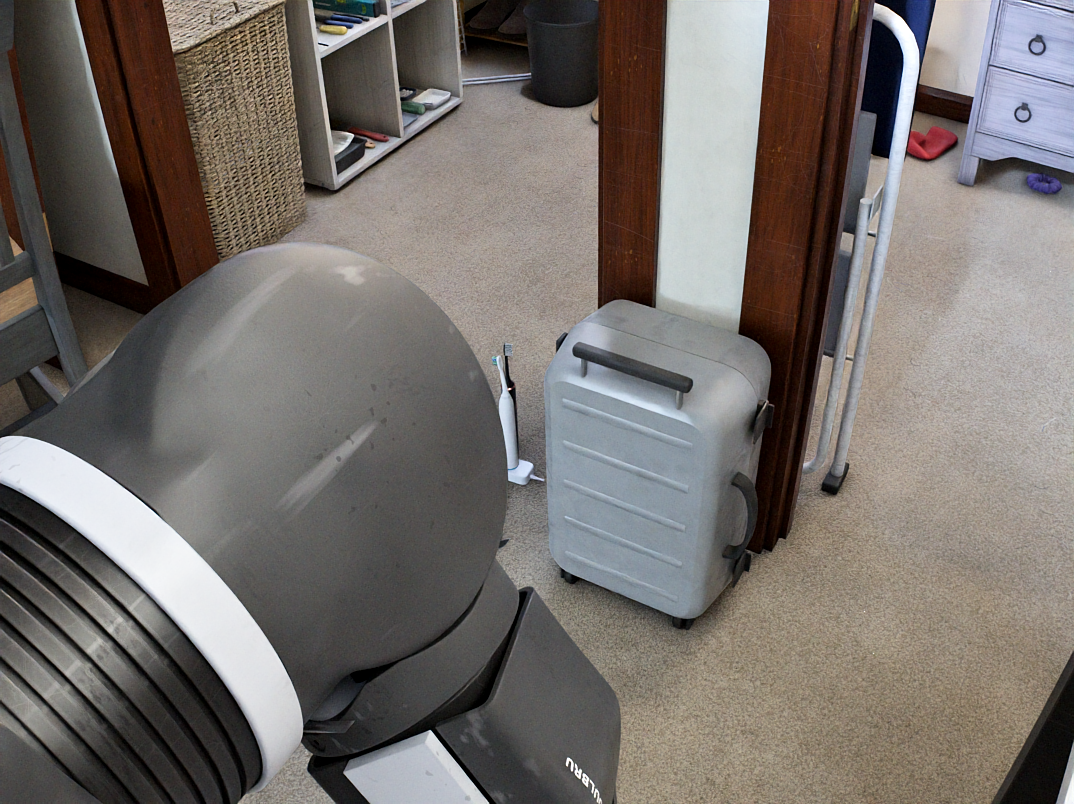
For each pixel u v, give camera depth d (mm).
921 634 1653
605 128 1461
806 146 1320
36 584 196
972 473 1924
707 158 1424
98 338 2323
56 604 195
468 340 2272
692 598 1601
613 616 1707
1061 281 2396
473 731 268
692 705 1574
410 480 258
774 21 1243
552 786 272
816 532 1829
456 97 3123
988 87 2552
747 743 1519
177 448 223
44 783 160
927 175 2785
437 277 2457
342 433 248
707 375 1428
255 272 247
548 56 3022
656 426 1429
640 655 1647
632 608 1718
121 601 201
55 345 1651
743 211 1443
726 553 1574
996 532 1811
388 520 251
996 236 2548
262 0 2297
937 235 2552
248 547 226
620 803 1454
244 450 230
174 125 2089
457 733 269
